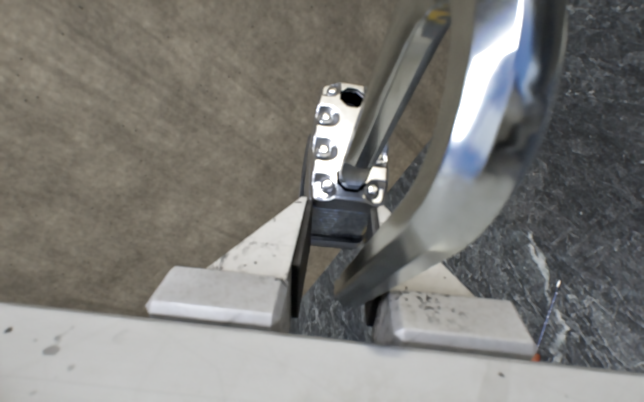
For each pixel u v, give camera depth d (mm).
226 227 557
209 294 58
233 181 524
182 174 485
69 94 387
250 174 530
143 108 425
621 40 386
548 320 307
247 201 551
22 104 373
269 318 55
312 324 539
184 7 393
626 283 286
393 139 618
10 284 457
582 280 309
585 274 310
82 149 418
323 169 98
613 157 337
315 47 479
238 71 451
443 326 55
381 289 56
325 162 99
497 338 54
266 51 454
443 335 54
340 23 478
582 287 307
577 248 323
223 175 512
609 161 338
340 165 94
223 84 451
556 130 393
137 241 504
